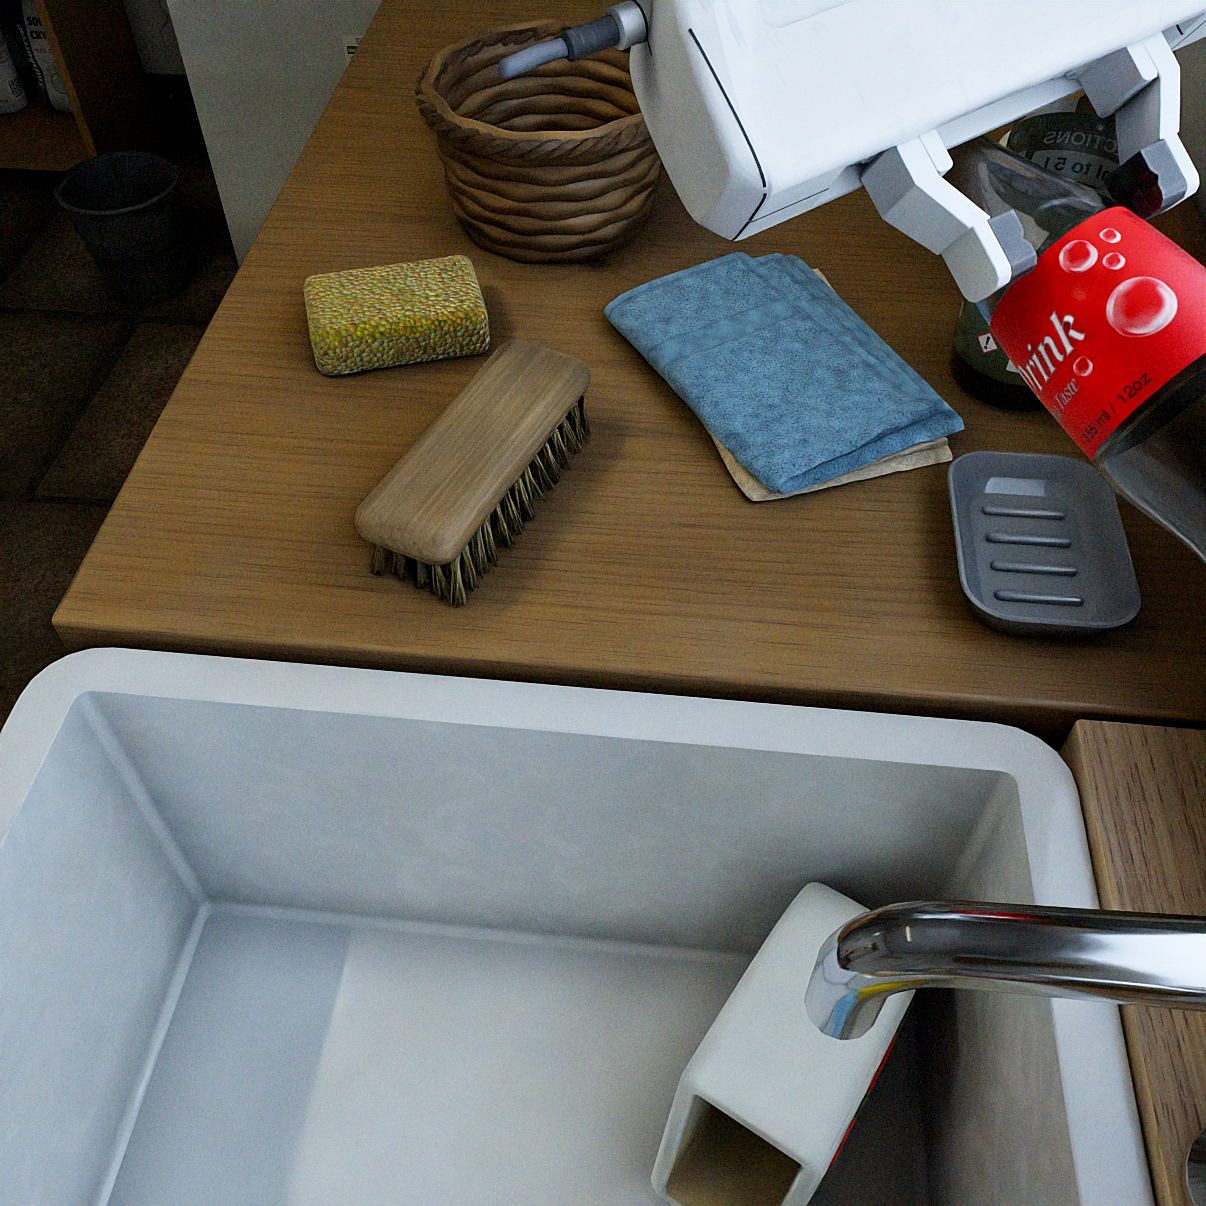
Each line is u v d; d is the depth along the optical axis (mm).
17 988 549
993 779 560
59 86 2508
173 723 600
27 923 554
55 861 575
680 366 700
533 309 775
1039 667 580
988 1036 559
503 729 572
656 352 714
